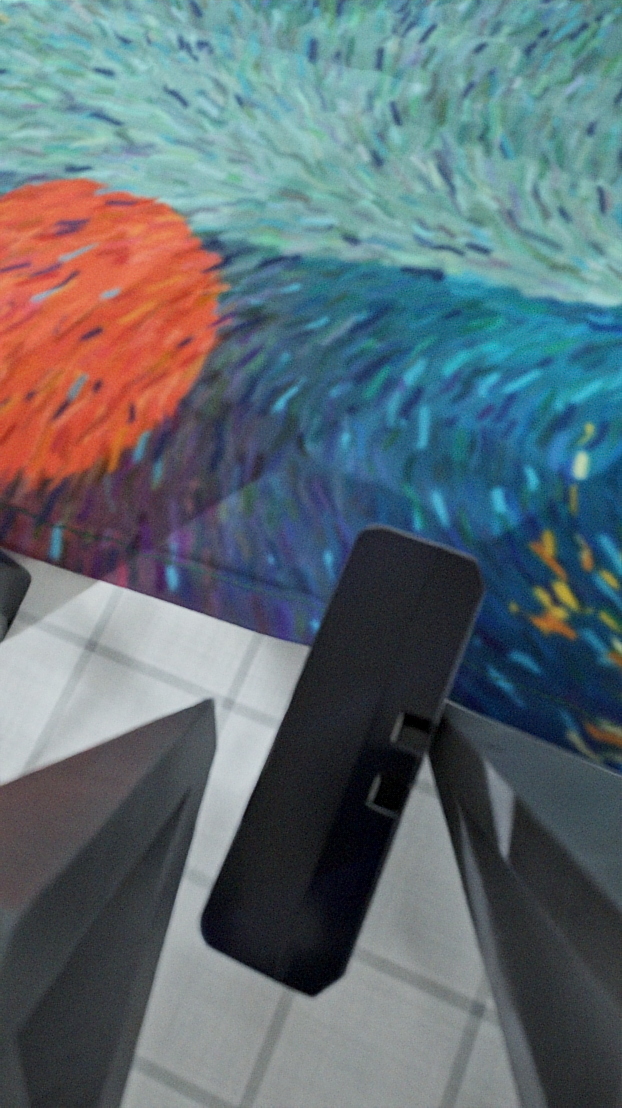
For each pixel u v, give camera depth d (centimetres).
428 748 14.2
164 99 25.1
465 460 20.6
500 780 10.2
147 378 22.0
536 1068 9.4
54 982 10.2
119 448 21.3
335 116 24.4
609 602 19.2
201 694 19.2
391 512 20.1
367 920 17.4
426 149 23.8
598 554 19.6
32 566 20.5
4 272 23.4
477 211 22.9
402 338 21.8
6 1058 6.8
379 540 13.3
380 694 12.5
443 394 21.2
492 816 10.6
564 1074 9.4
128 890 11.2
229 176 23.9
